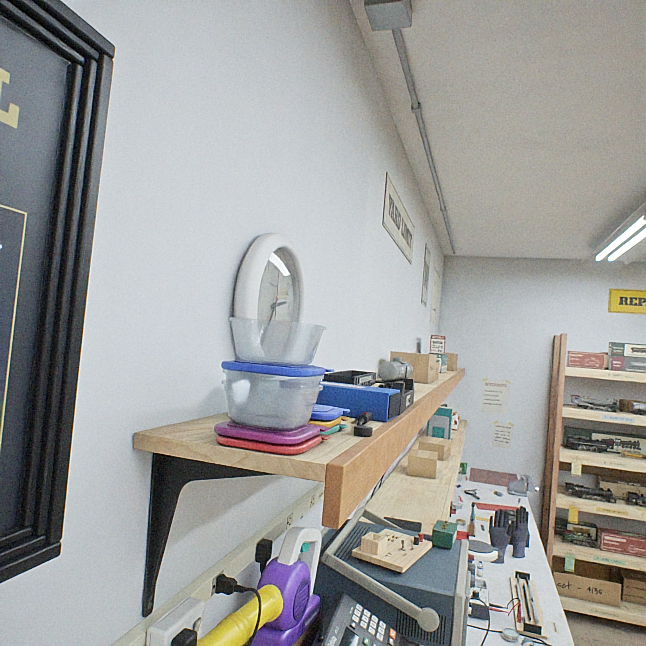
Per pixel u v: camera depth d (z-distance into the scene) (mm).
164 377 631
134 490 589
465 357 4402
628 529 3934
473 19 1298
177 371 658
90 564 527
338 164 1274
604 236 3364
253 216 838
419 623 940
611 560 3570
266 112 858
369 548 1043
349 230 1416
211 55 682
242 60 765
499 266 4371
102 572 545
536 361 4227
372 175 1640
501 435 4267
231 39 729
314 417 644
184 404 679
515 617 1846
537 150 2080
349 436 672
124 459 569
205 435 597
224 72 718
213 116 698
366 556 1031
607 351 4070
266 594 814
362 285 1610
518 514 2440
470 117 1844
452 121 1889
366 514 1302
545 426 4170
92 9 478
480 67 1515
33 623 460
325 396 860
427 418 1322
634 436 3849
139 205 564
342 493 504
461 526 2818
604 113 1721
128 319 560
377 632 892
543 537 4032
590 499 3735
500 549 2349
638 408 3685
